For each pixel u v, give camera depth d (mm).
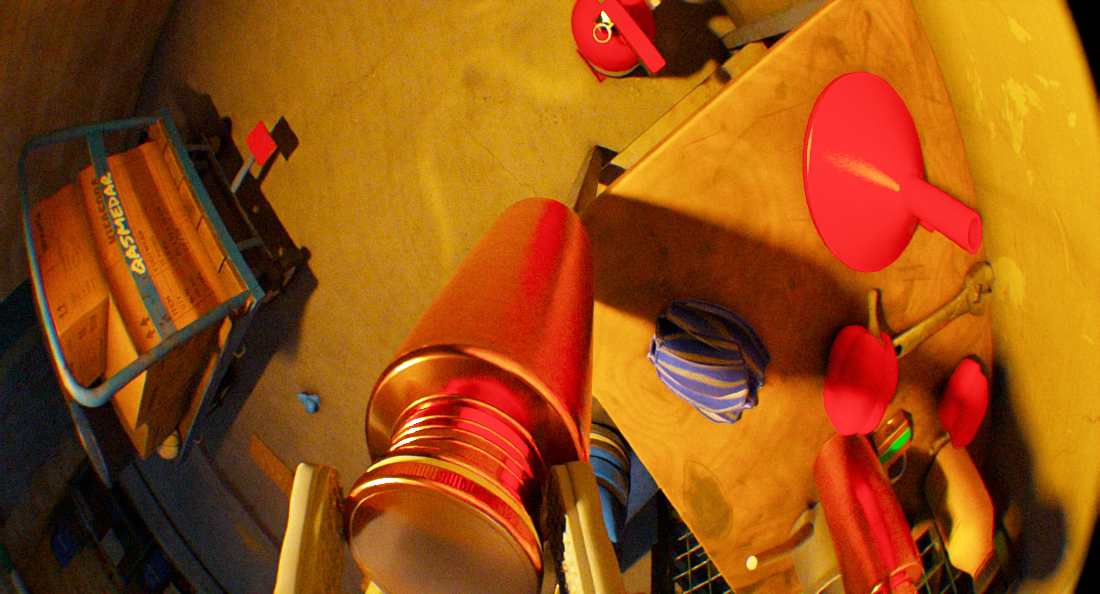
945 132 238
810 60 268
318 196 1266
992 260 259
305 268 1360
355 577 1922
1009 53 90
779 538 422
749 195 319
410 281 1296
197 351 955
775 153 303
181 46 1169
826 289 326
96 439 1044
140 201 761
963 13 141
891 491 268
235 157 1281
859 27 242
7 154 411
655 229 345
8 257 632
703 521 429
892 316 315
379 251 1285
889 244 260
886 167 227
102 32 756
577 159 1094
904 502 374
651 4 654
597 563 100
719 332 353
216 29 1127
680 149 320
